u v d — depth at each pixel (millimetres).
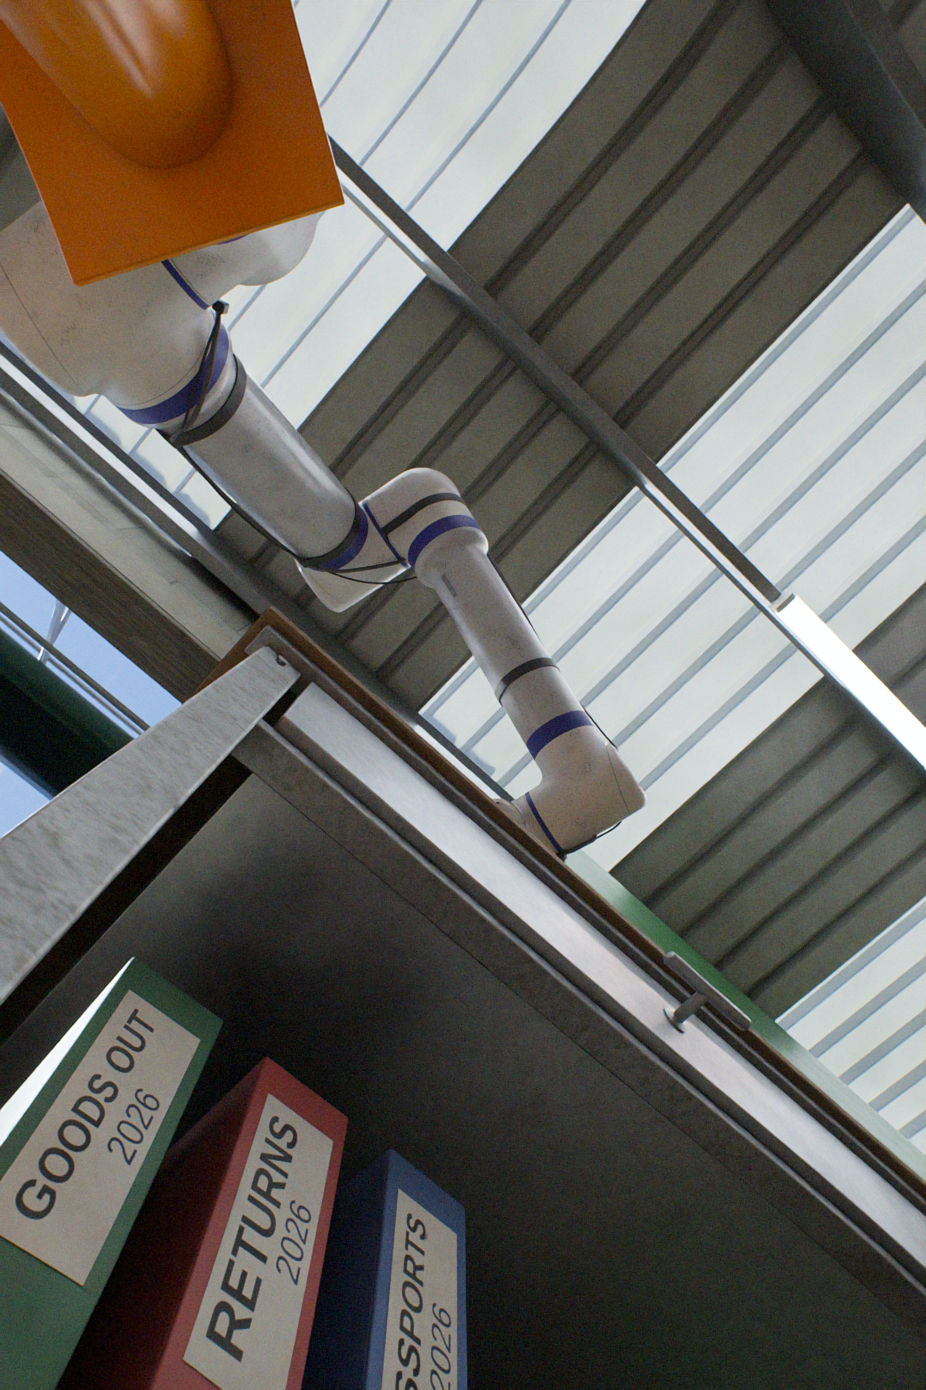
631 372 2791
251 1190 437
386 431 2860
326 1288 482
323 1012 667
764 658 3079
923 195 2566
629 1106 688
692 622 3010
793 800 3182
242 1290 389
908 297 2738
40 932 275
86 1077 417
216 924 648
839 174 2636
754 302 2724
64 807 336
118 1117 412
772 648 3058
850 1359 748
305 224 871
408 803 651
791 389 2793
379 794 618
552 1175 705
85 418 2844
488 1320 745
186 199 658
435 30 2559
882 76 2391
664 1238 722
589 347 2774
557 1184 708
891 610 3021
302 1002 665
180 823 772
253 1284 395
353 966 657
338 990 662
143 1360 356
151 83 550
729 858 3253
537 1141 697
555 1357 754
